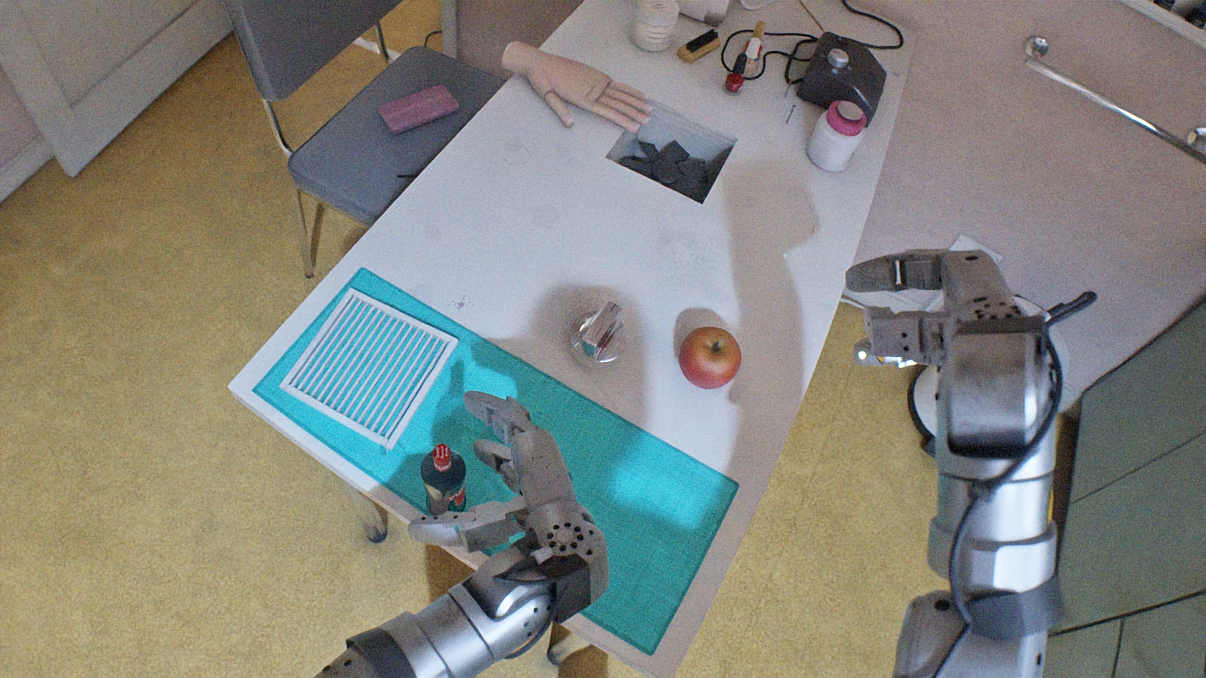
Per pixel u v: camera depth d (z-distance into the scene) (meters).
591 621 0.619
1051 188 1.153
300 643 1.263
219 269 1.799
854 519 1.356
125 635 1.261
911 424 1.474
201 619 1.287
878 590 1.260
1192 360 1.001
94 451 1.502
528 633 0.434
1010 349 0.274
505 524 0.523
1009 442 0.271
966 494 0.276
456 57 1.980
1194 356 0.999
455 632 0.422
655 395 0.757
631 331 0.805
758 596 1.280
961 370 0.285
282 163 2.013
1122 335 1.221
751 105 1.026
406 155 1.388
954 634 0.266
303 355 0.789
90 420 1.548
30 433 1.526
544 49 1.108
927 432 1.433
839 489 1.399
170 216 1.910
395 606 1.307
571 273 0.855
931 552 0.294
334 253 1.819
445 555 1.366
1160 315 1.127
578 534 0.469
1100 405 1.275
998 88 1.109
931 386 1.412
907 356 0.404
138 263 1.817
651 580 0.638
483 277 0.856
